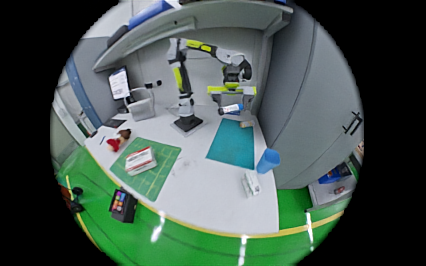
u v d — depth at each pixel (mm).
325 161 343
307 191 685
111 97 727
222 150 409
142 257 283
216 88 316
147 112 626
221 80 633
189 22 256
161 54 558
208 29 391
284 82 312
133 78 750
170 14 185
